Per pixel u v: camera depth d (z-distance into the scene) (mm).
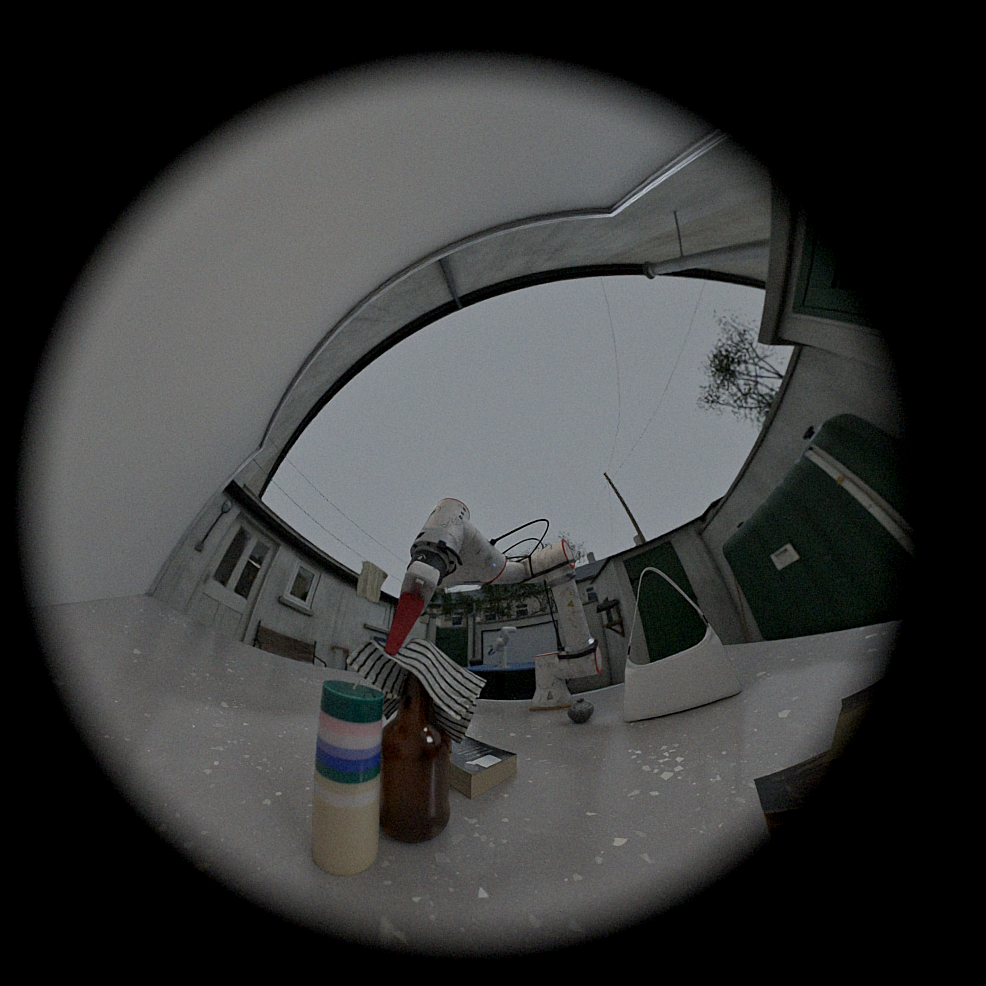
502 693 2389
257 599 1300
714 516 1118
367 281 233
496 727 298
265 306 98
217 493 397
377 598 1896
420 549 293
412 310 1754
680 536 1638
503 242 634
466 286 1575
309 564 2309
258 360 200
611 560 2125
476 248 682
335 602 2476
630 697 186
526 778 90
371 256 151
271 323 144
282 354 267
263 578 1555
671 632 1083
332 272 138
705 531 1305
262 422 484
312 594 2171
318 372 1752
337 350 1568
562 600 558
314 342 351
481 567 378
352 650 2319
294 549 2108
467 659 3459
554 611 3395
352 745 57
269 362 245
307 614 1919
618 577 1926
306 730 118
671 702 109
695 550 1384
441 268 894
